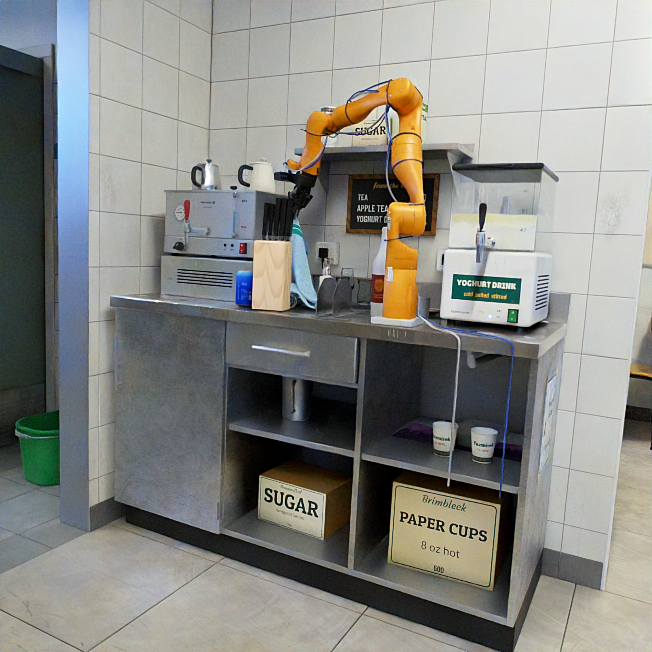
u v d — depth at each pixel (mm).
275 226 1936
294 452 2482
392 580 1813
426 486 1853
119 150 2228
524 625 1839
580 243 1994
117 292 2288
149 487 2211
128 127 2254
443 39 2145
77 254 2173
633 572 2186
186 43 2476
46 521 2351
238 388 2086
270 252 1911
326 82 2372
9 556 2081
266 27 2476
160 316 2113
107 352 2275
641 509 2752
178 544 2225
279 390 2328
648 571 2199
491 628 1712
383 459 1797
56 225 3167
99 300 2218
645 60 1862
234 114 2586
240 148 2587
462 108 2135
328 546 2001
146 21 2277
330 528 2070
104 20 2110
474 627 1736
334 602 1910
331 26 2341
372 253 2344
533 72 2015
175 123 2468
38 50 3093
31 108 3063
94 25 2076
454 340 1606
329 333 1782
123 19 2182
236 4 2534
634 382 4303
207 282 2244
